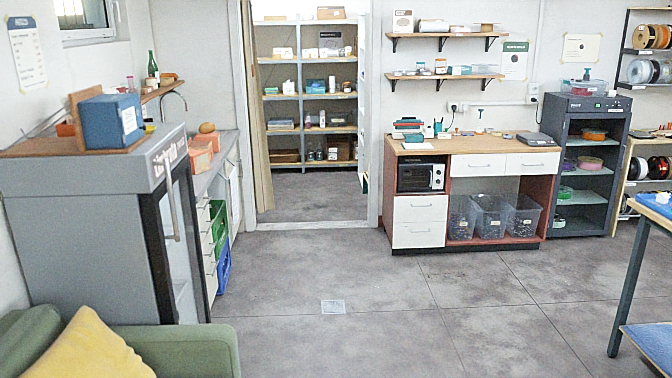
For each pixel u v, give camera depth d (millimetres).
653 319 2737
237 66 3518
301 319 2823
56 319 1586
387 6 3428
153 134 1917
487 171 3292
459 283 3178
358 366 2430
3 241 1699
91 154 1642
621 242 3701
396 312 2877
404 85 3641
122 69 2857
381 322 2784
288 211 4418
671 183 4051
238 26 3429
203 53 3485
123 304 1846
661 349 2142
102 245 1750
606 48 3606
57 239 1733
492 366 2407
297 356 2510
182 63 3503
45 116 2004
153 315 1870
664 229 2021
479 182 3960
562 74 3664
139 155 1634
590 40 3570
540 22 3500
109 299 1835
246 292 3112
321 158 5525
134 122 1744
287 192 4901
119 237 1741
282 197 4766
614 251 3561
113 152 1640
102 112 1613
